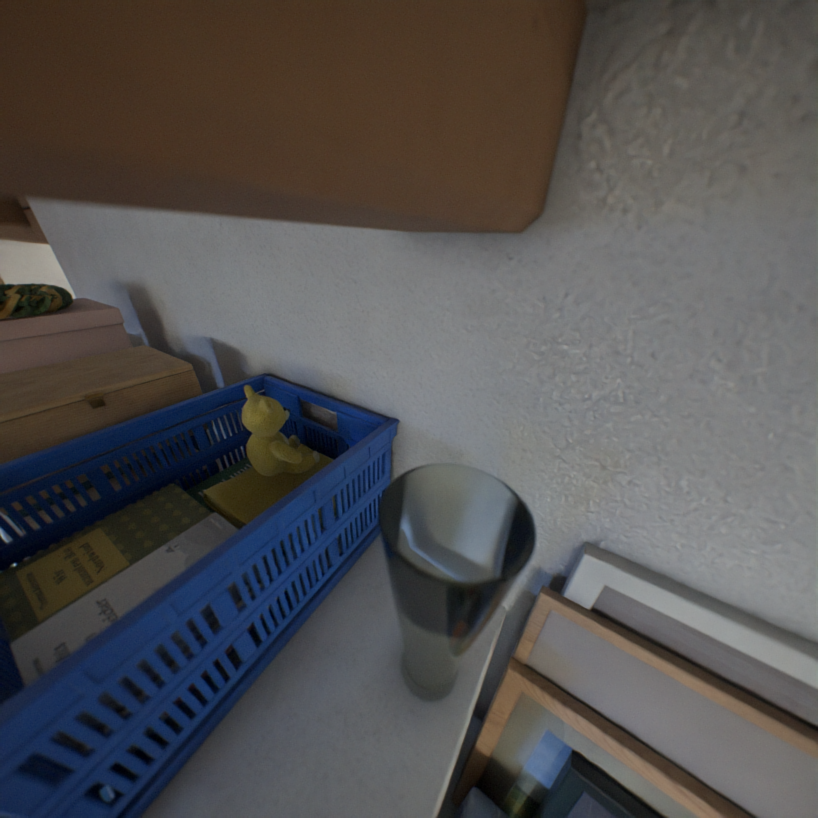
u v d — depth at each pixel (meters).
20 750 0.194
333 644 0.418
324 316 0.497
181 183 0.080
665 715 0.375
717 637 0.327
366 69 0.085
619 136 0.235
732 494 0.290
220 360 0.769
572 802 0.433
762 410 0.254
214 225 0.557
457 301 0.361
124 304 0.983
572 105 0.242
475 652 0.414
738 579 0.318
